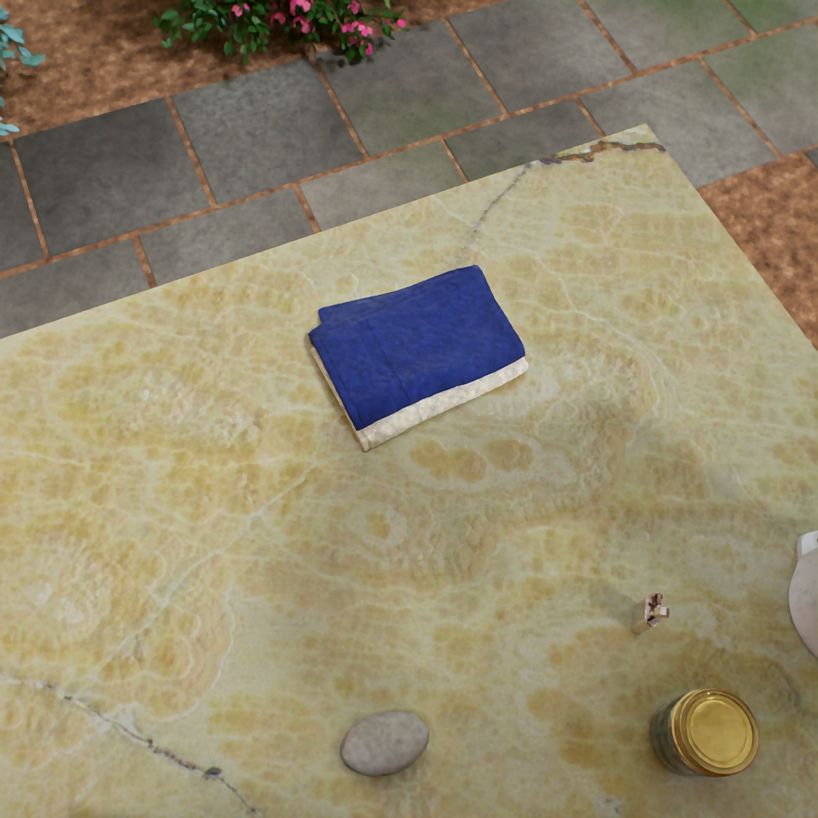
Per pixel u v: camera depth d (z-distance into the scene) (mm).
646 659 840
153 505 888
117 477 900
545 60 2506
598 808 777
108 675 809
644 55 2535
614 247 1070
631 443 947
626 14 2614
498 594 862
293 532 882
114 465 906
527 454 935
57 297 2055
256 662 821
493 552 882
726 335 1018
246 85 2404
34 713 791
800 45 2586
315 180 2257
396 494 906
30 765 771
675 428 958
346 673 820
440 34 2535
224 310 1001
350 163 2294
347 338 955
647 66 2515
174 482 901
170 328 986
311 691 811
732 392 982
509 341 957
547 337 1005
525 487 917
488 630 845
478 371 947
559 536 893
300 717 800
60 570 853
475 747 795
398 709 808
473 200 1094
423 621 846
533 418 955
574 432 950
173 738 787
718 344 1011
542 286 1038
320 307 1009
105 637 825
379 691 814
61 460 906
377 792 774
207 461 913
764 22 2626
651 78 2493
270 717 799
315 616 844
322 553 873
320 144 2317
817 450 953
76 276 2085
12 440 914
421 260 1047
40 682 804
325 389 960
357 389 927
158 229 2161
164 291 1009
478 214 1084
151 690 805
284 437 930
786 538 904
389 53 2488
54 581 847
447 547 882
